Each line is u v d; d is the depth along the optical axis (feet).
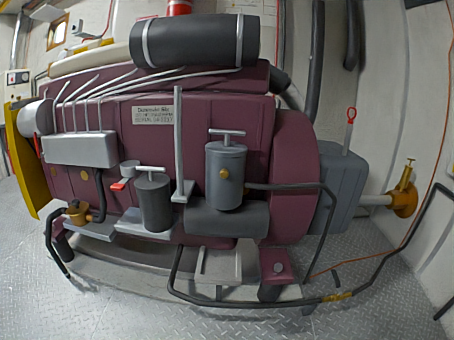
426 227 1.791
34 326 0.804
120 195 1.868
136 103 1.495
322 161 1.791
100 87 1.396
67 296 1.473
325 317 1.603
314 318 1.621
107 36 3.718
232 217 1.547
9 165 3.987
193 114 1.522
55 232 1.769
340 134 4.541
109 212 2.154
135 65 1.450
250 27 1.103
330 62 3.846
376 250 2.529
